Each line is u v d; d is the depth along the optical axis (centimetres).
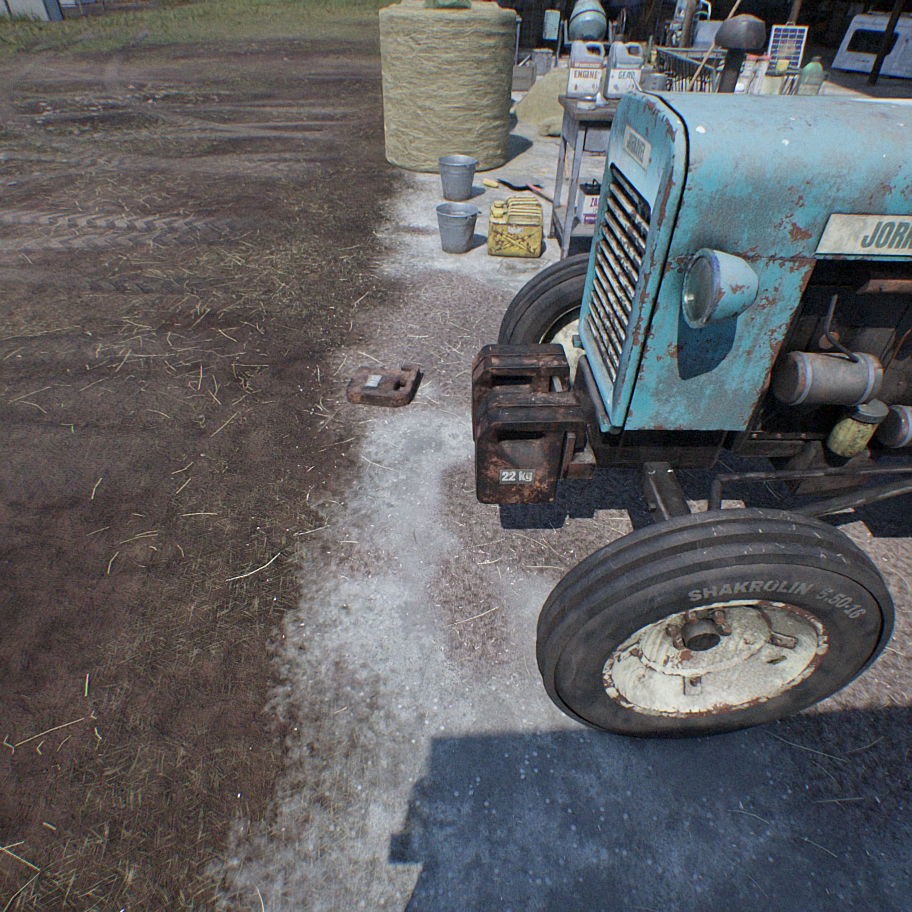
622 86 342.7
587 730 144.0
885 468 135.8
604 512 201.9
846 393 126.9
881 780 135.2
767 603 105.1
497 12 467.0
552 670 119.1
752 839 125.9
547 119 656.6
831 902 117.1
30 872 118.7
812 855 123.6
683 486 212.7
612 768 137.1
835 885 119.4
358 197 472.7
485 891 118.2
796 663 121.9
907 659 159.7
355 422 239.3
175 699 147.9
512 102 832.3
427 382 263.3
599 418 139.2
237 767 135.6
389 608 170.6
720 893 118.3
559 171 380.1
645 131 111.7
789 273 110.3
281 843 123.8
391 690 151.2
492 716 146.4
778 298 113.7
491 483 151.7
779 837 126.2
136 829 125.2
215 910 114.5
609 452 147.9
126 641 160.7
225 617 166.9
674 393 128.0
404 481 212.7
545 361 159.7
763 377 125.5
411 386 250.0
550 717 146.4
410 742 141.1
